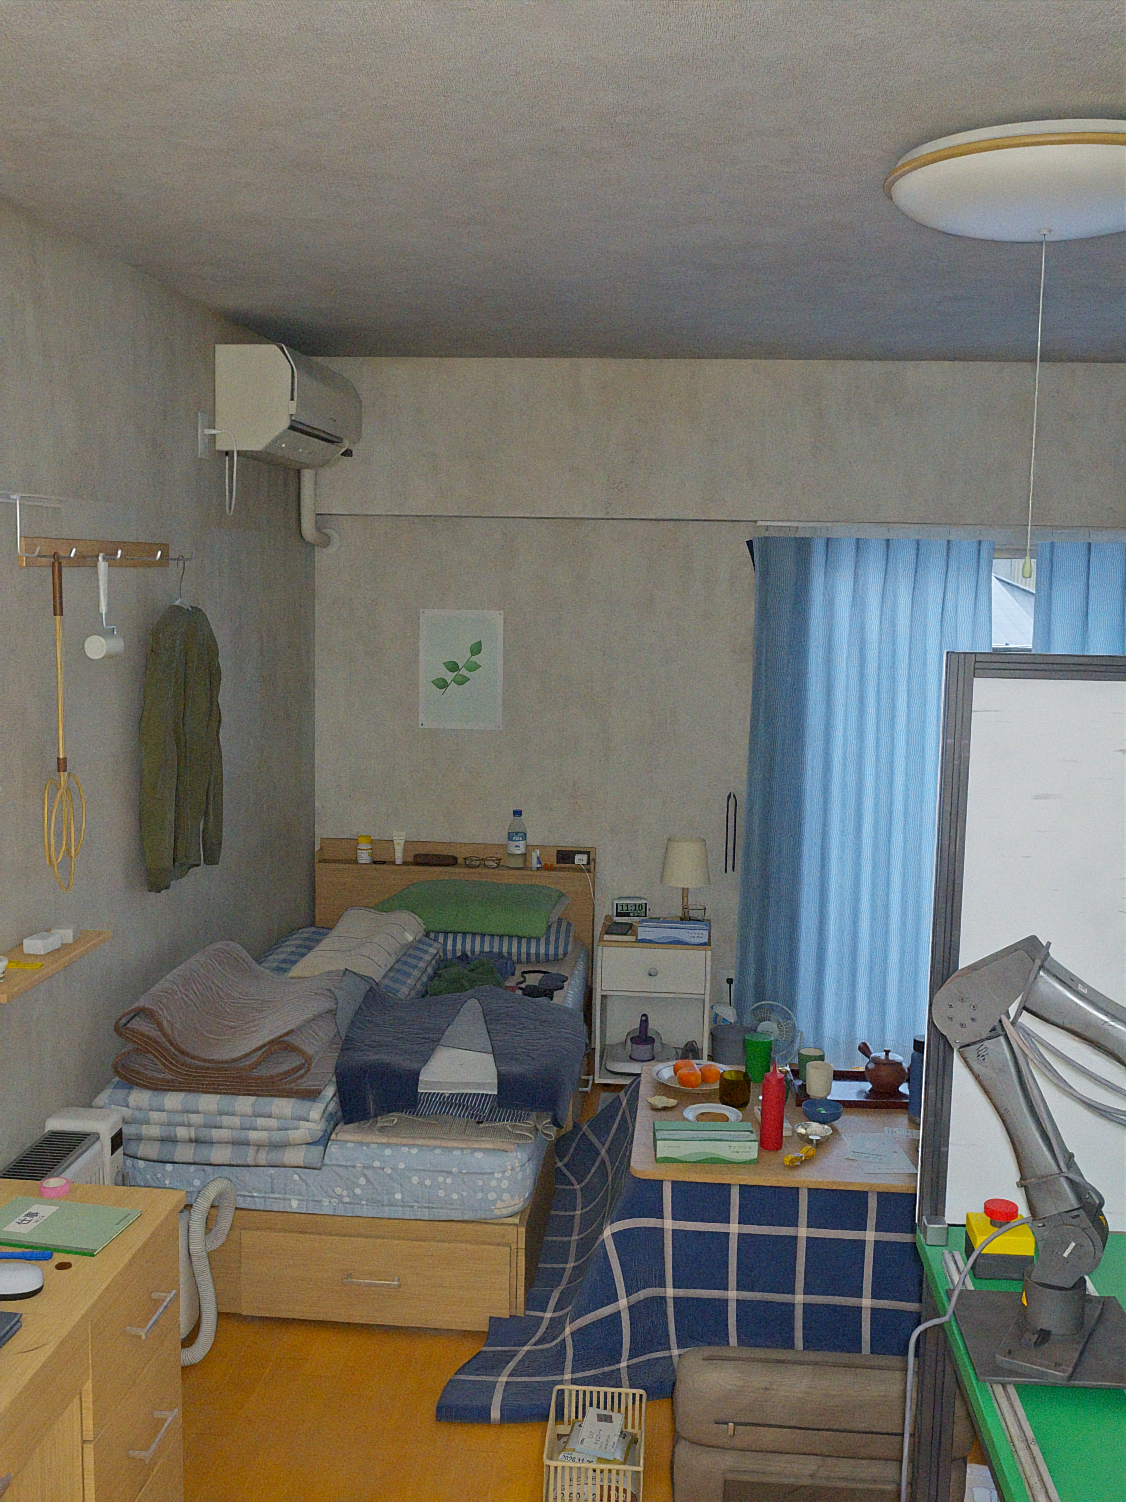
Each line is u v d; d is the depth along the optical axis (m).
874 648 4.988
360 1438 2.928
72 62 2.062
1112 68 2.005
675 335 4.393
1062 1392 1.519
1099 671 1.784
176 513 3.860
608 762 5.240
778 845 5.073
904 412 4.836
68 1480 2.043
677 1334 3.247
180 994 3.455
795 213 2.866
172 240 3.209
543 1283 3.513
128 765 3.585
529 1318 3.319
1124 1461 1.400
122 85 2.160
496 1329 3.264
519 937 4.836
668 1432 2.969
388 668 5.274
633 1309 3.208
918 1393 1.914
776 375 4.860
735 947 5.275
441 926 4.804
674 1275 3.282
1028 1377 1.498
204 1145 3.316
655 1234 3.286
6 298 2.885
